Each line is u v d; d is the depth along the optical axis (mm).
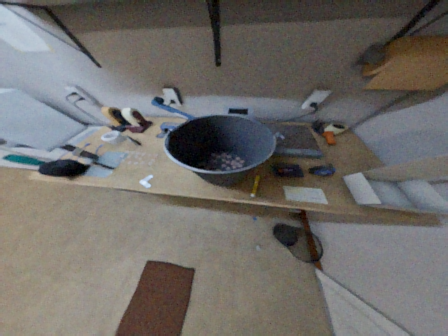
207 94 616
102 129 734
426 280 401
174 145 295
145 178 475
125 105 761
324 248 806
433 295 385
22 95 674
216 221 1081
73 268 894
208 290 798
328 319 705
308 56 421
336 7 316
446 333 355
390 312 471
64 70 575
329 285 725
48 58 529
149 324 709
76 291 813
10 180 1461
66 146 511
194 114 771
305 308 735
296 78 495
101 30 415
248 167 203
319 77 481
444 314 362
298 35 374
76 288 823
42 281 851
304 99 582
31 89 718
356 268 606
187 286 806
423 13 308
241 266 873
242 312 732
